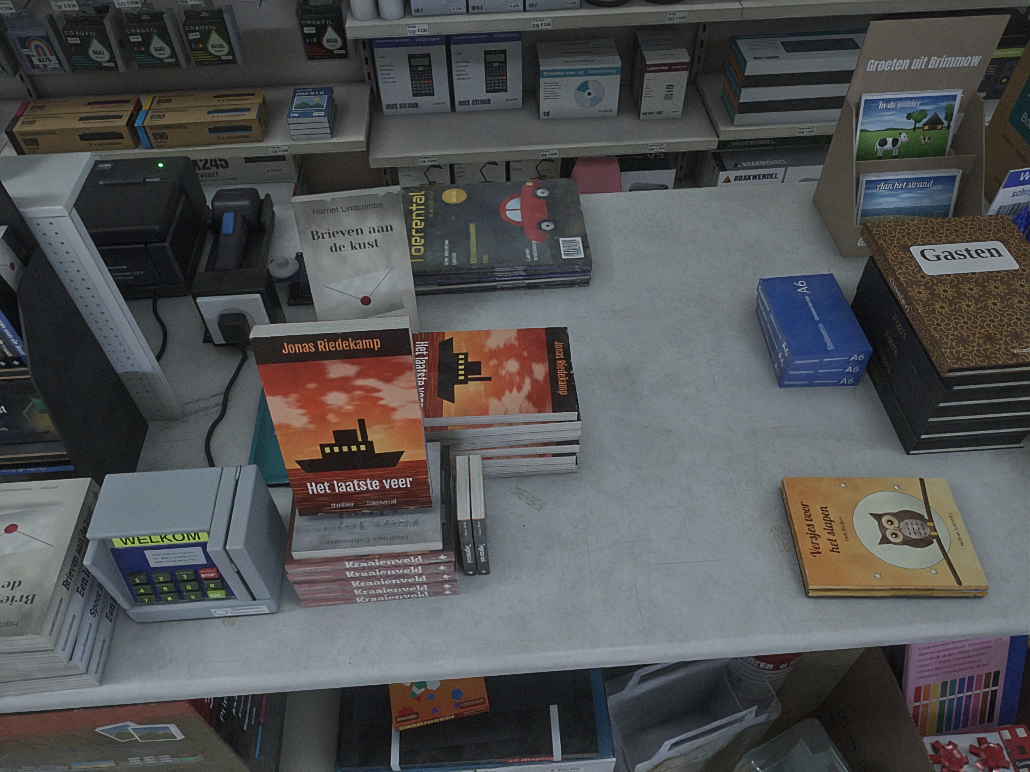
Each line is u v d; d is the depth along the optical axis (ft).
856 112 3.941
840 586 2.764
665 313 3.785
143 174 3.906
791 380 3.433
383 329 2.190
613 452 3.257
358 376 2.279
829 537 2.886
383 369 2.270
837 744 5.564
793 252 4.061
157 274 3.777
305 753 4.179
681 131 7.839
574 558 2.945
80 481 2.683
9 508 2.618
